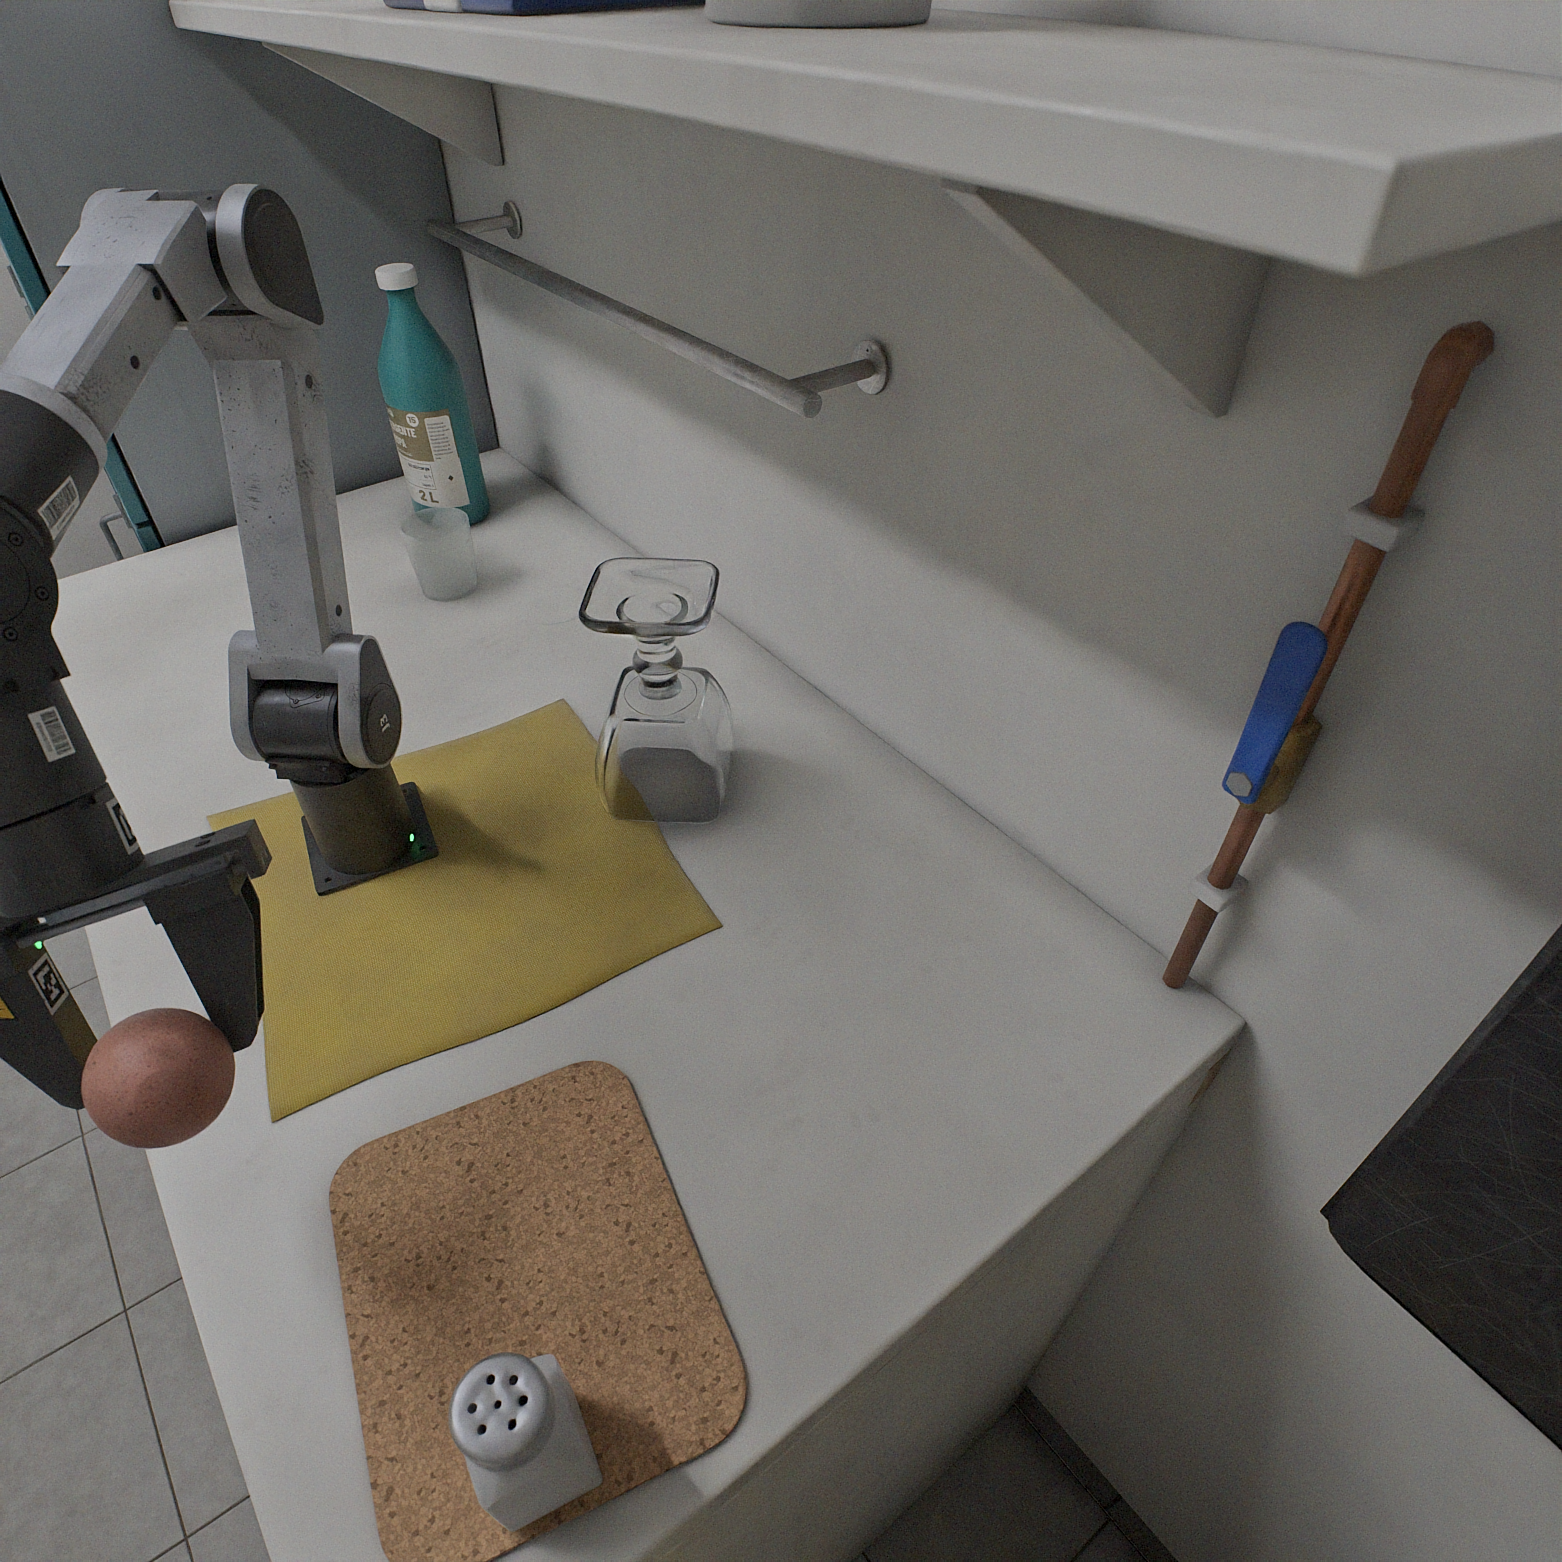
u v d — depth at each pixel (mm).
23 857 365
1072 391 527
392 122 997
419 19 458
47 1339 1276
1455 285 362
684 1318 480
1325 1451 736
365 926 670
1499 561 391
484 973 640
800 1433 461
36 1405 1215
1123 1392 973
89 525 2558
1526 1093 384
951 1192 531
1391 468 388
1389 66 303
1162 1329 860
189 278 449
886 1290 493
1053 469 561
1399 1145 449
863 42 327
